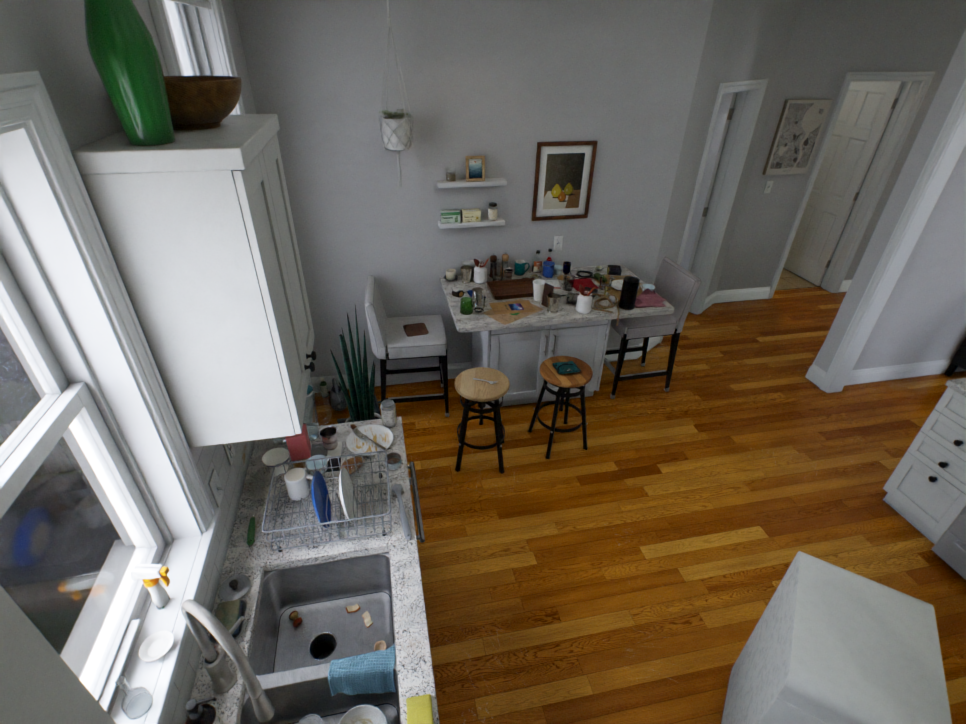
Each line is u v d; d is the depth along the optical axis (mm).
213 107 1241
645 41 3124
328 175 3182
